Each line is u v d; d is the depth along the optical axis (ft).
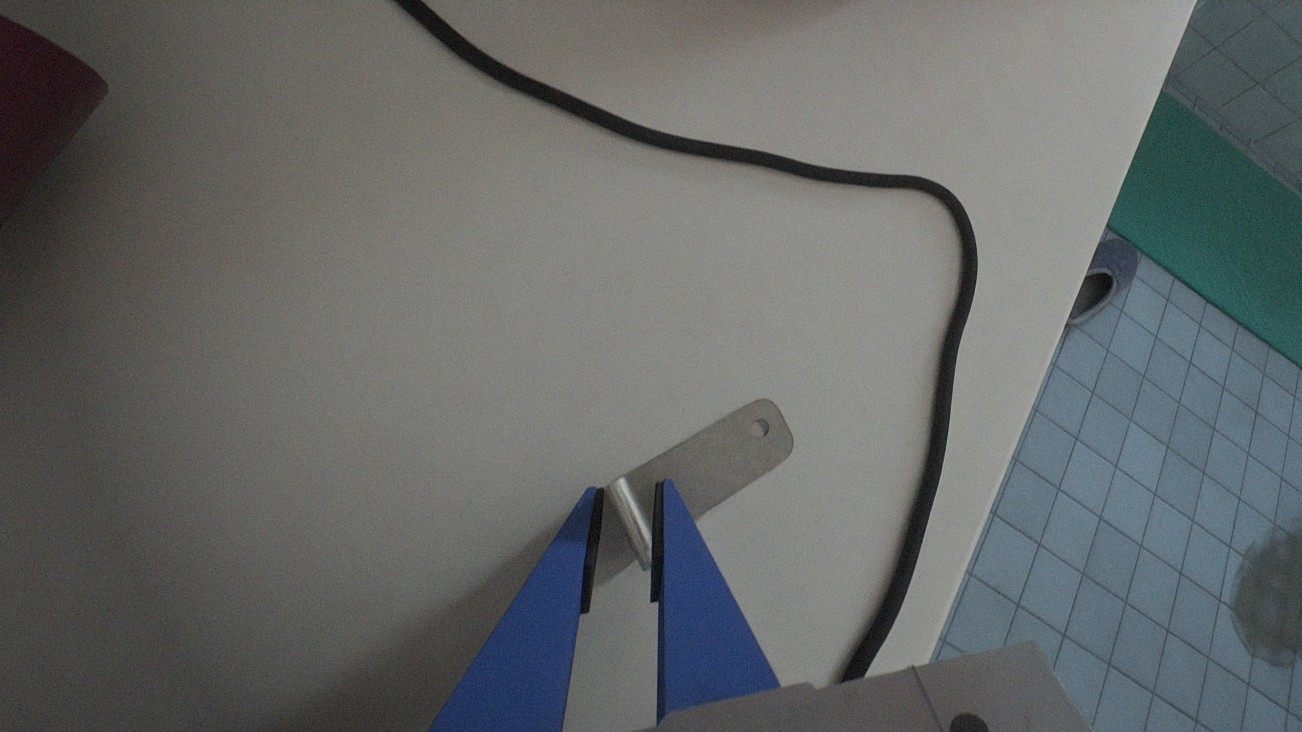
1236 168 5.798
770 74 0.912
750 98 0.885
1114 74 1.222
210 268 0.592
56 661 0.477
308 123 0.664
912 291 0.879
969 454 0.827
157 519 0.523
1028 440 3.987
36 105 0.477
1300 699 4.107
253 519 0.545
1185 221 5.276
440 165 0.700
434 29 0.732
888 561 0.740
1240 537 4.373
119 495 0.519
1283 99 5.605
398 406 0.611
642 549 0.523
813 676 0.669
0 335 0.524
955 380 0.857
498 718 0.363
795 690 0.391
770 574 0.687
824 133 0.913
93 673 0.482
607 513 0.647
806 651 0.674
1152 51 1.297
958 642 3.392
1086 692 3.570
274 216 0.625
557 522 0.628
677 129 0.826
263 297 0.600
